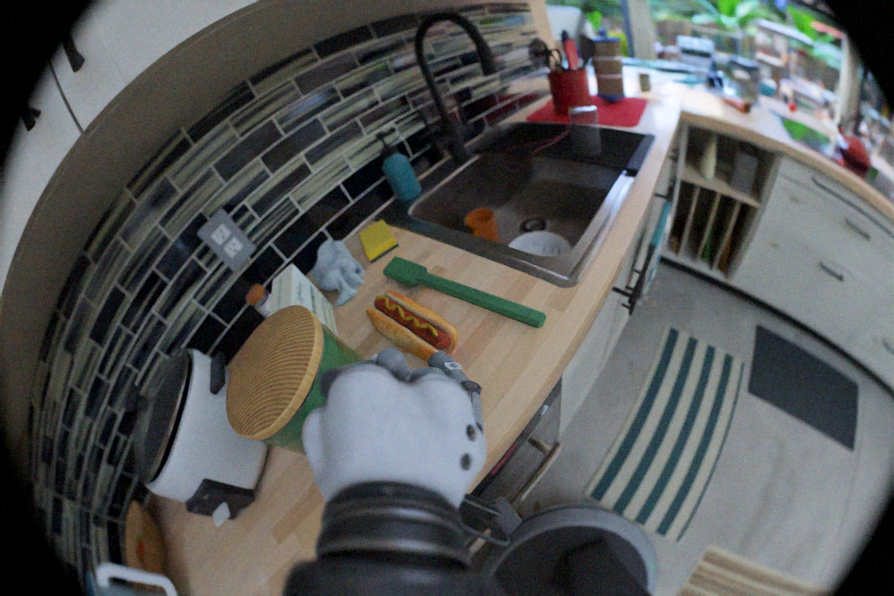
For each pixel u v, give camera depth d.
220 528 0.255
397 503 0.076
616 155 0.494
